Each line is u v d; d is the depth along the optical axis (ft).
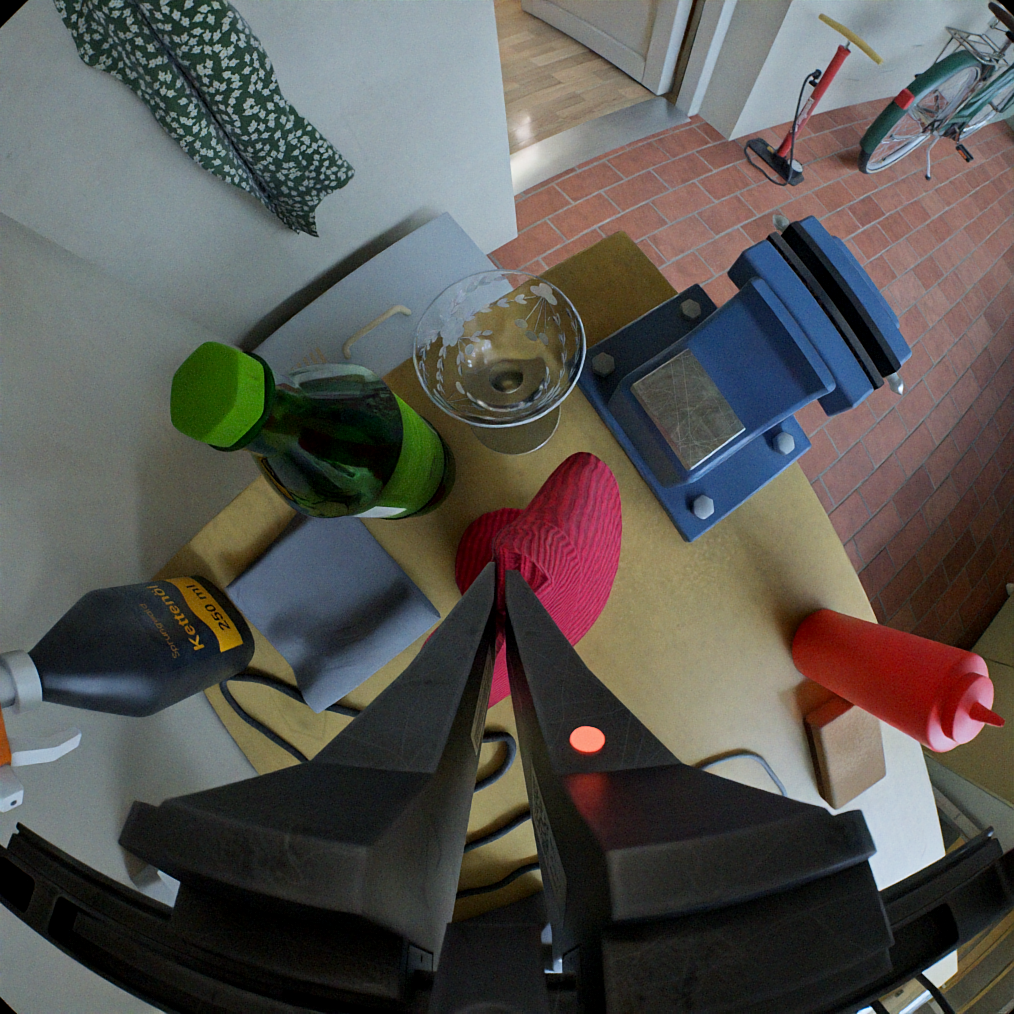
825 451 3.737
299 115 1.515
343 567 1.064
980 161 3.547
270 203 1.937
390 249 2.708
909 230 3.680
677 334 1.004
